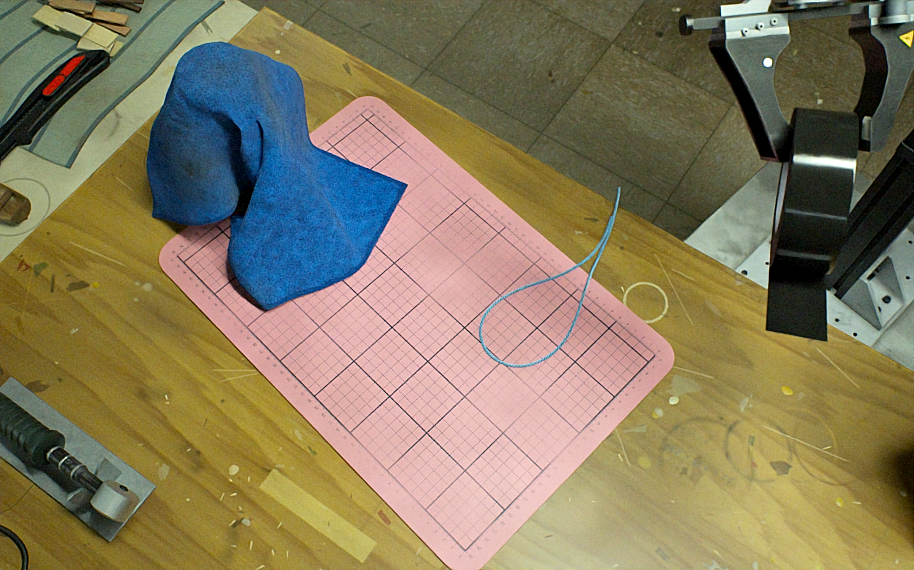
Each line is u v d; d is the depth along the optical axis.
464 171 0.981
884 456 0.850
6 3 1.106
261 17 1.077
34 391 0.867
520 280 0.924
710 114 2.011
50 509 0.818
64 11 1.102
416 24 2.114
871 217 1.125
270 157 0.835
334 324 0.899
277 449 0.846
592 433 0.853
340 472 0.837
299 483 0.832
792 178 0.548
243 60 0.811
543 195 0.972
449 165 0.984
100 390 0.869
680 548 0.811
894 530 0.820
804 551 0.811
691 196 1.916
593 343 0.894
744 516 0.824
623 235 0.952
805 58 2.085
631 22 2.126
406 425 0.854
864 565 0.806
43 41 1.080
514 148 0.999
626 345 0.893
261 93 0.823
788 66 2.074
